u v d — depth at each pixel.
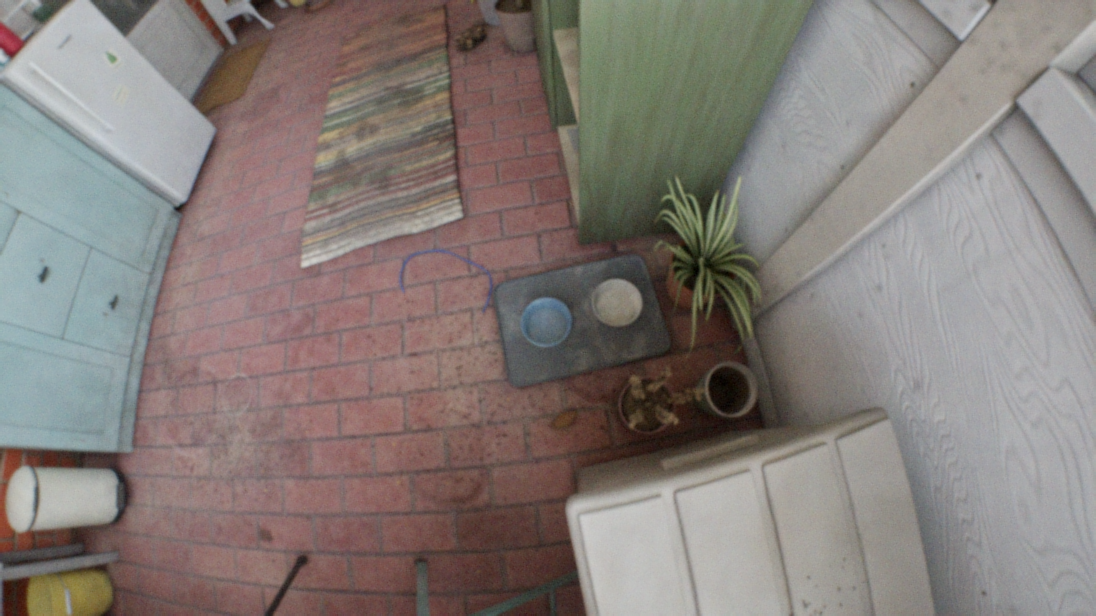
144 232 1.016
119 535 0.768
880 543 0.312
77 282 0.741
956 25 0.222
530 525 0.802
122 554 0.747
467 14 1.553
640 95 0.565
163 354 0.991
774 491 0.346
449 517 0.813
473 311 0.994
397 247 1.075
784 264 0.660
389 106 1.309
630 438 0.863
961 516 0.313
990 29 0.194
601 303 0.971
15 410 0.513
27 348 0.571
